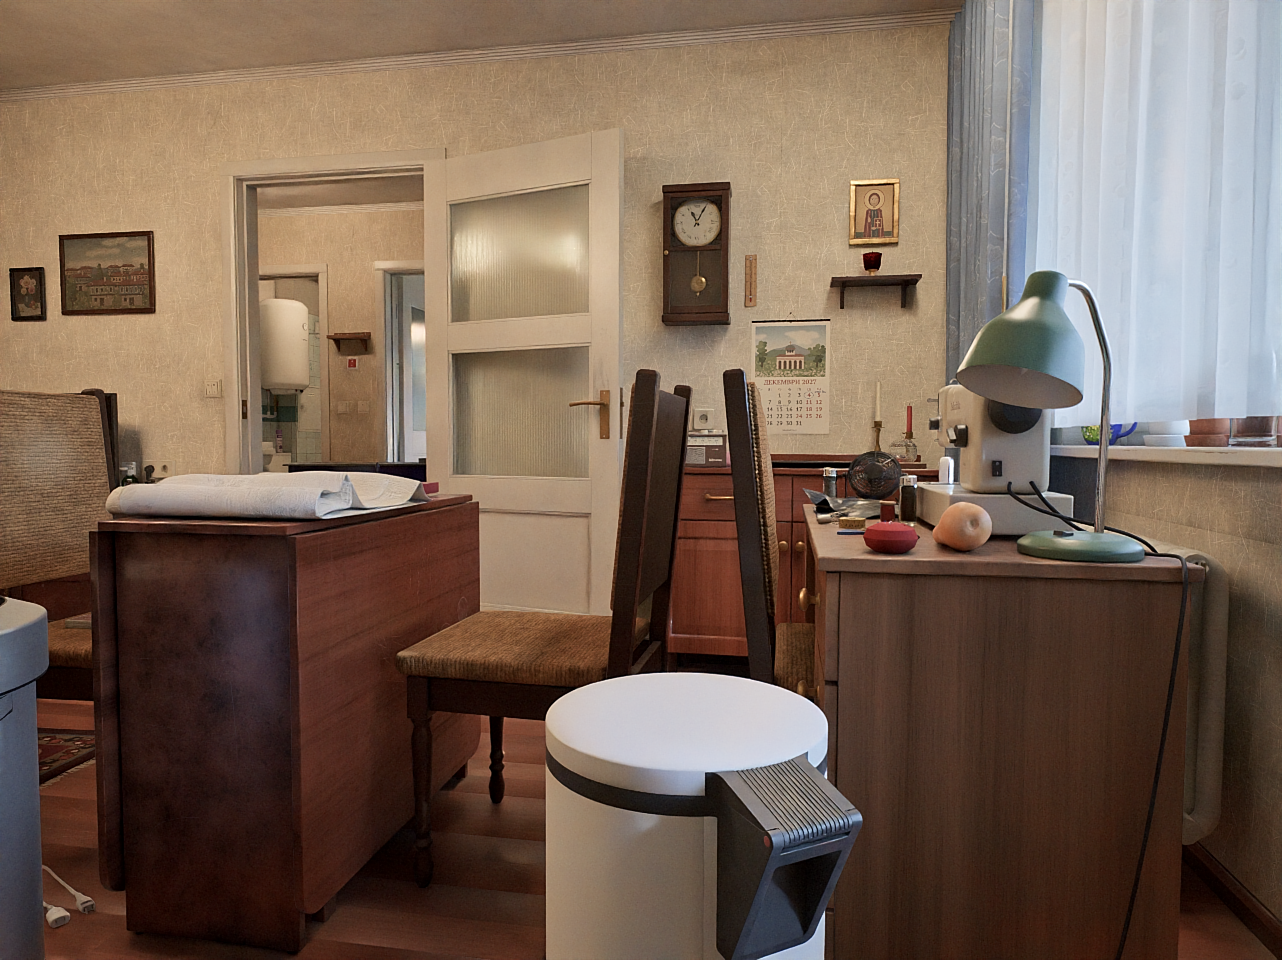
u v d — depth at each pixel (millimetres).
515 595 3181
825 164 3047
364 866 1667
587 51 3175
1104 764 1003
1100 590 994
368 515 1572
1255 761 1470
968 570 1011
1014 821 1025
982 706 1025
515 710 1523
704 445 2804
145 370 3597
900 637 1039
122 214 3580
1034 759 1017
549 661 1510
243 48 3234
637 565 1448
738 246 3118
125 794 1422
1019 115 2194
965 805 1035
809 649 1570
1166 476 1825
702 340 3159
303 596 1330
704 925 728
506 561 3193
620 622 1460
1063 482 2497
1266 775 1436
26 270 3652
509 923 1471
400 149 3339
